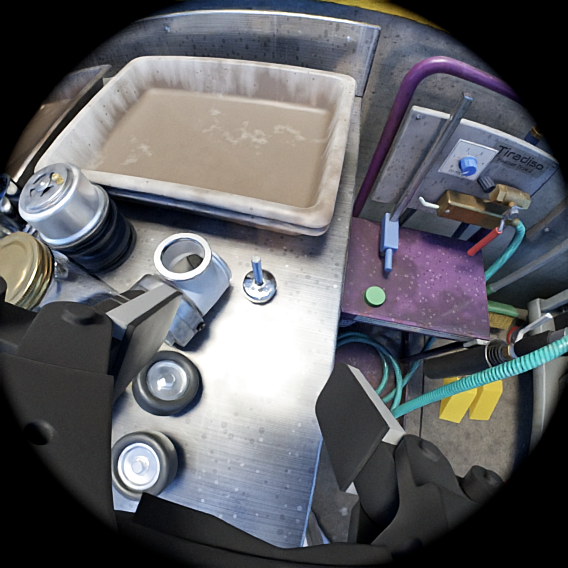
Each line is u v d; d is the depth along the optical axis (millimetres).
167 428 253
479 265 638
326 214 267
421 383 1103
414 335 1186
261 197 344
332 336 294
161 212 354
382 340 1014
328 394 92
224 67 391
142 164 365
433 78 459
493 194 457
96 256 298
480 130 384
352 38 378
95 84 409
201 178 355
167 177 355
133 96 411
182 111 415
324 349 288
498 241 844
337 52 405
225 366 279
